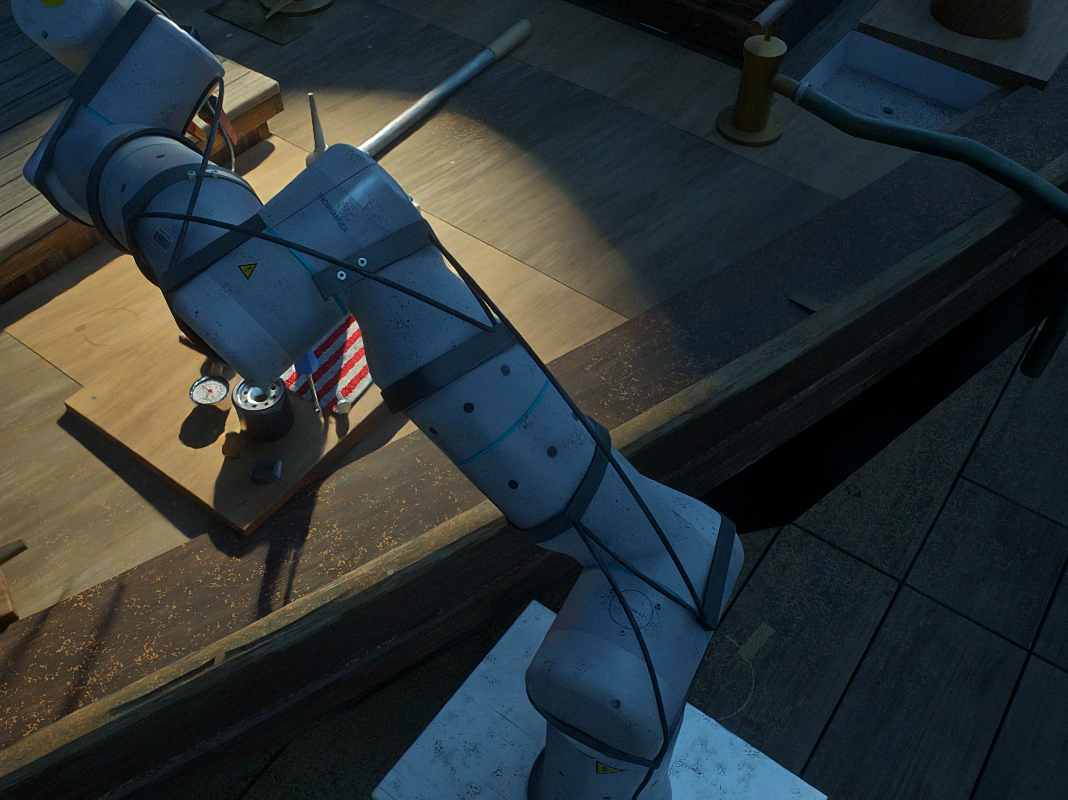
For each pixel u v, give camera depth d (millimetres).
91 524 1225
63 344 1422
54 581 1171
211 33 2015
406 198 711
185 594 1155
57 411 1340
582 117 1849
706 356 1450
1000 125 1885
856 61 2173
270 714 1072
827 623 1827
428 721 1696
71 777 938
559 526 742
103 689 1075
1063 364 2274
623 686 707
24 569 1180
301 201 692
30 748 887
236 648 961
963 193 1742
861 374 1537
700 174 1751
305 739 1673
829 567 1908
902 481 2046
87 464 1284
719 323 1496
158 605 1144
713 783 1074
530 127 1821
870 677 1756
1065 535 1961
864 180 1767
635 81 1936
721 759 1091
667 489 815
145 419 1312
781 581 1886
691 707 1131
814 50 2064
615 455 773
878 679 1754
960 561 1919
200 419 1313
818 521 1978
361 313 721
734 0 1950
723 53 2042
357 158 701
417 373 698
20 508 1235
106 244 1569
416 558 1039
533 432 725
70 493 1253
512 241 1610
